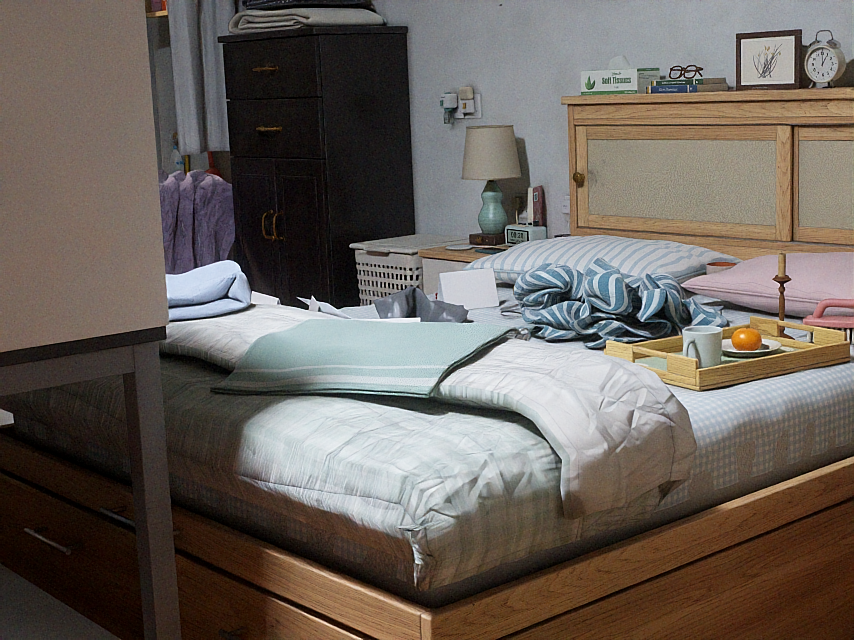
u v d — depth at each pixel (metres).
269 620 2.245
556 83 4.537
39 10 1.889
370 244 4.773
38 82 1.900
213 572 2.368
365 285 4.805
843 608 2.601
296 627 2.184
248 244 5.346
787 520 2.448
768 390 2.523
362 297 4.830
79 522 2.763
